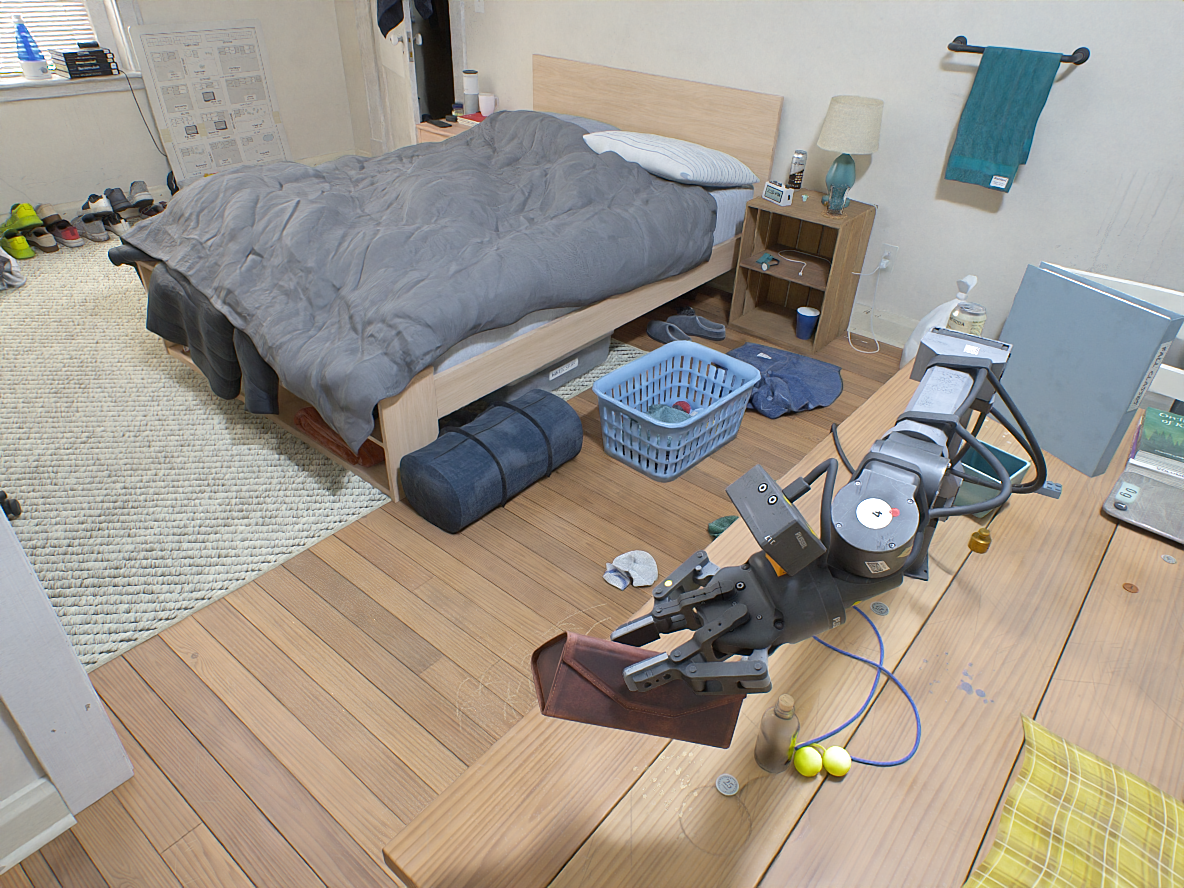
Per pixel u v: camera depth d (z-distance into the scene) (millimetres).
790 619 573
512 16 3999
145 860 1475
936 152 2989
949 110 2903
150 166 4380
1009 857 777
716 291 3813
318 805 1570
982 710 922
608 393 2589
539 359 2645
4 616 1285
